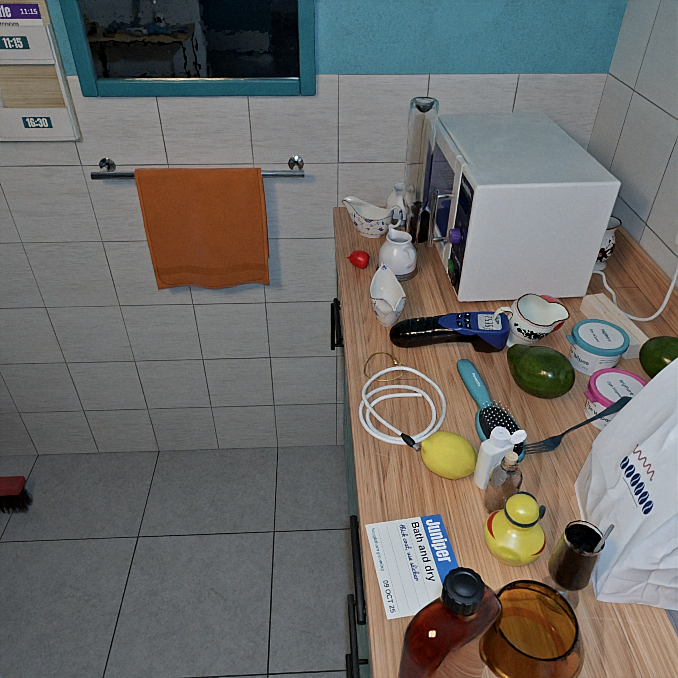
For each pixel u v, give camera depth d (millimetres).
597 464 713
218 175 1341
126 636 1522
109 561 1686
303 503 1847
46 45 1194
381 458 834
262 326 1704
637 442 653
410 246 1174
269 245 1542
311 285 1625
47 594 1608
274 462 1974
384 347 1028
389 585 685
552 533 742
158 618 1560
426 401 924
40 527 1771
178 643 1510
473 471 800
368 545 726
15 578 1643
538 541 688
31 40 1187
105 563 1681
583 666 618
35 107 1290
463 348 1028
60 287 1589
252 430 1968
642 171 1191
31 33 1180
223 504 1841
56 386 1805
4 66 1236
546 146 1113
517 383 923
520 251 1056
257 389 1855
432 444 767
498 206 997
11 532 1757
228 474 1933
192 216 1400
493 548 692
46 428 1914
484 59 1287
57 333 1682
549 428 882
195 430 1955
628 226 1249
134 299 1624
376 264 1244
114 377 1795
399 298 1086
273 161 1404
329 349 1769
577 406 919
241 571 1666
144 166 1395
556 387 874
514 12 1233
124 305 1635
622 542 627
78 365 1759
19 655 1483
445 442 765
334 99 1323
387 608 663
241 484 1902
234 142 1371
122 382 1809
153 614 1568
